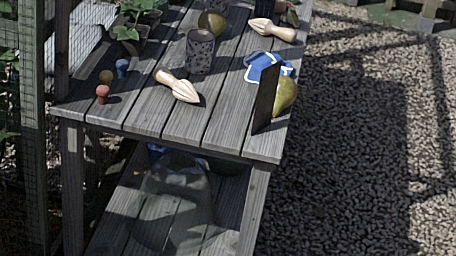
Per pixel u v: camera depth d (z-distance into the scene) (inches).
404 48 152.89
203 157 93.45
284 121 66.02
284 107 66.55
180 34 77.24
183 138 62.05
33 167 66.28
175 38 76.35
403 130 125.73
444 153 120.95
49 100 91.82
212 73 71.35
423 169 116.34
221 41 77.13
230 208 85.93
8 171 102.10
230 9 84.01
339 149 118.14
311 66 140.07
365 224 103.15
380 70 142.61
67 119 64.78
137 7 72.68
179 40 76.10
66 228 72.88
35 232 71.16
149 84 68.16
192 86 66.04
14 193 92.31
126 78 68.50
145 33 71.72
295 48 78.09
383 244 100.12
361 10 166.28
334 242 99.66
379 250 99.11
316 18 158.49
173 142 64.58
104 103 64.28
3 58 68.65
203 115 65.07
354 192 109.02
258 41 78.26
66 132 65.66
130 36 69.30
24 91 61.31
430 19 159.09
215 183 89.42
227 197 87.53
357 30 157.09
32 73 60.02
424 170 116.09
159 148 92.95
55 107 62.99
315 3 165.19
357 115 127.46
